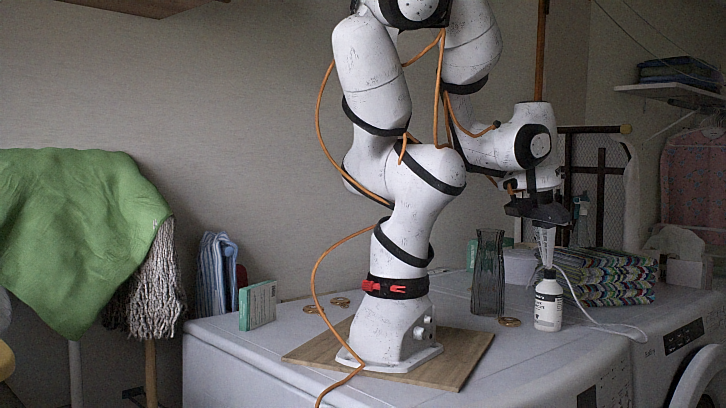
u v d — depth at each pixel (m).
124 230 1.200
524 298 1.612
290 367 1.031
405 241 1.070
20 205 1.077
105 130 1.287
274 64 1.576
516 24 2.348
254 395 1.093
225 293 1.473
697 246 2.931
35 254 1.080
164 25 1.361
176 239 1.420
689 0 3.621
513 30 2.337
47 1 1.191
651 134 3.366
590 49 2.789
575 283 1.517
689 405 1.340
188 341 1.279
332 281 1.774
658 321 1.413
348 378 0.963
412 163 1.034
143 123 1.344
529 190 1.216
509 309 1.469
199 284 1.394
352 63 0.961
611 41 2.934
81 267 1.129
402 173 1.050
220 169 1.488
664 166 3.447
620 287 1.537
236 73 1.499
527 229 2.296
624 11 3.010
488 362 1.078
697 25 3.748
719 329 1.669
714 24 3.969
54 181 1.125
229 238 1.520
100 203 1.176
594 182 2.079
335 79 1.725
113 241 1.171
